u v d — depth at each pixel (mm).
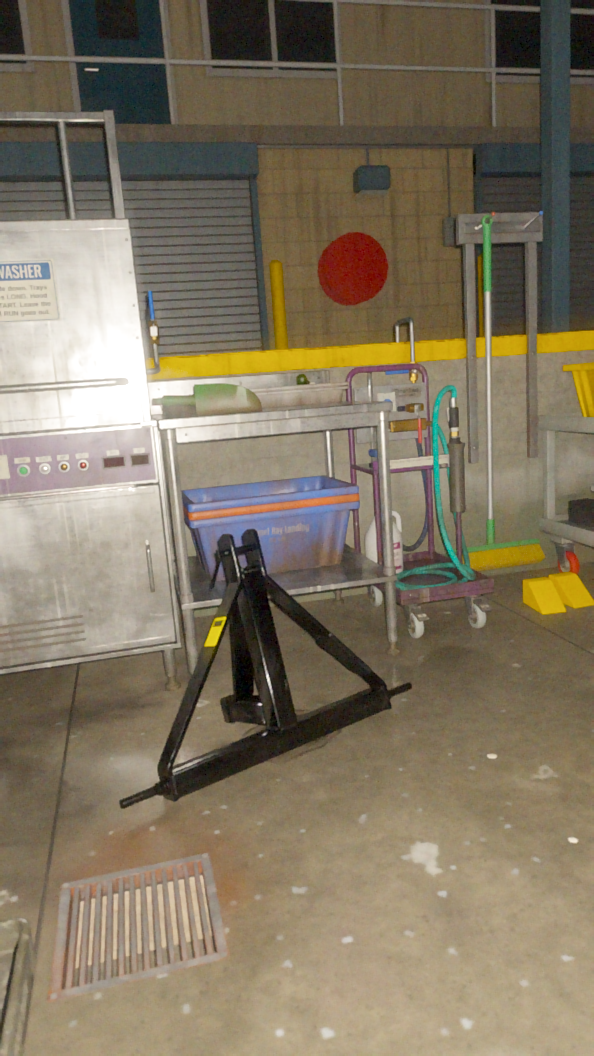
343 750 1892
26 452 2108
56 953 1264
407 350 3130
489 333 3090
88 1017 1127
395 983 1148
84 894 1442
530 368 3254
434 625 2798
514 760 1782
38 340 2068
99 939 1291
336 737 1965
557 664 2342
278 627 2910
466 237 3079
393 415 3000
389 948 1220
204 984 1174
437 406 2646
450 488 2786
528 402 3294
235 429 2253
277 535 2565
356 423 2342
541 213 2995
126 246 2079
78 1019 1125
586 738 1862
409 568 3051
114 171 2639
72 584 2207
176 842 1554
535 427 3311
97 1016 1128
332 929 1272
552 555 3486
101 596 2234
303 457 3110
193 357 2924
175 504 2249
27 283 2035
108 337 2111
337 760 1844
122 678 2496
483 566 3219
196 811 1664
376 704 2042
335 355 3059
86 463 2142
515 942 1213
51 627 2212
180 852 1519
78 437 2135
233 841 1543
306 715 1947
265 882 1407
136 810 1686
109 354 2120
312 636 2776
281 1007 1119
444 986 1136
